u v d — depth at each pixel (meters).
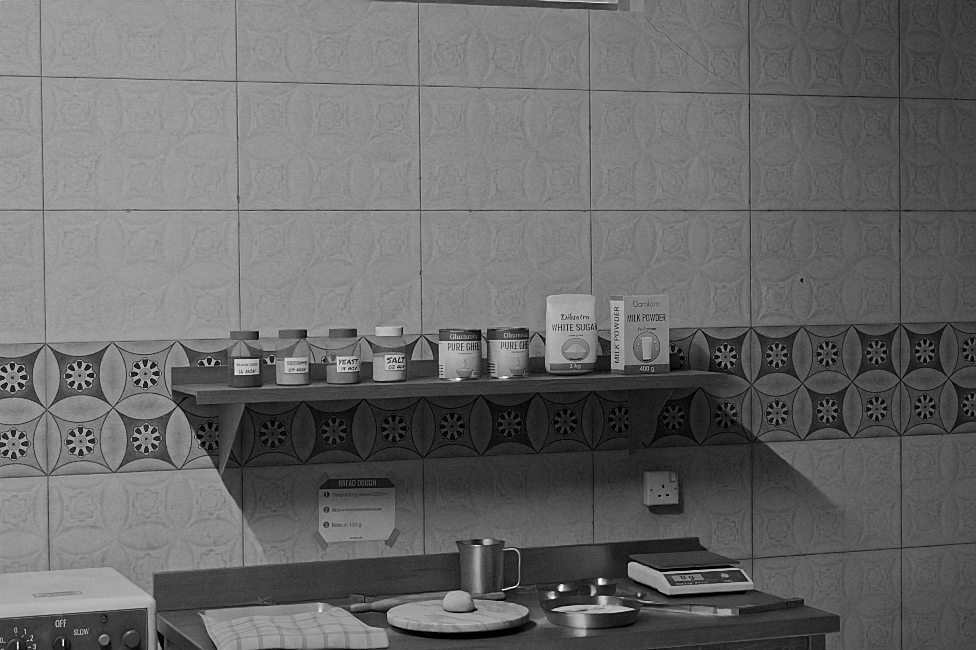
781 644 4.417
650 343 4.811
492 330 4.678
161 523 4.597
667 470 5.035
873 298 5.268
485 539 4.739
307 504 4.722
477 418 4.872
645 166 5.020
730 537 5.131
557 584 4.618
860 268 5.252
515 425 4.909
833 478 5.237
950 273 5.353
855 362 5.253
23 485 4.482
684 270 5.066
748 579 4.741
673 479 5.028
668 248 5.048
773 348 5.164
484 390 4.575
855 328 5.251
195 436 4.621
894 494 5.305
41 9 4.473
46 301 4.491
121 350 4.555
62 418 4.510
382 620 4.422
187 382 4.583
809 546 5.216
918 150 5.308
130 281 4.559
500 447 4.896
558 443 4.951
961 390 5.374
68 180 4.503
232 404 4.491
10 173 4.456
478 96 4.854
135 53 4.551
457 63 4.833
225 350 4.642
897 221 5.290
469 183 4.851
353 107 4.741
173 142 4.587
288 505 4.705
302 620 4.215
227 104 4.631
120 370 4.555
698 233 5.078
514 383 4.601
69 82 4.499
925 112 5.313
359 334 4.759
